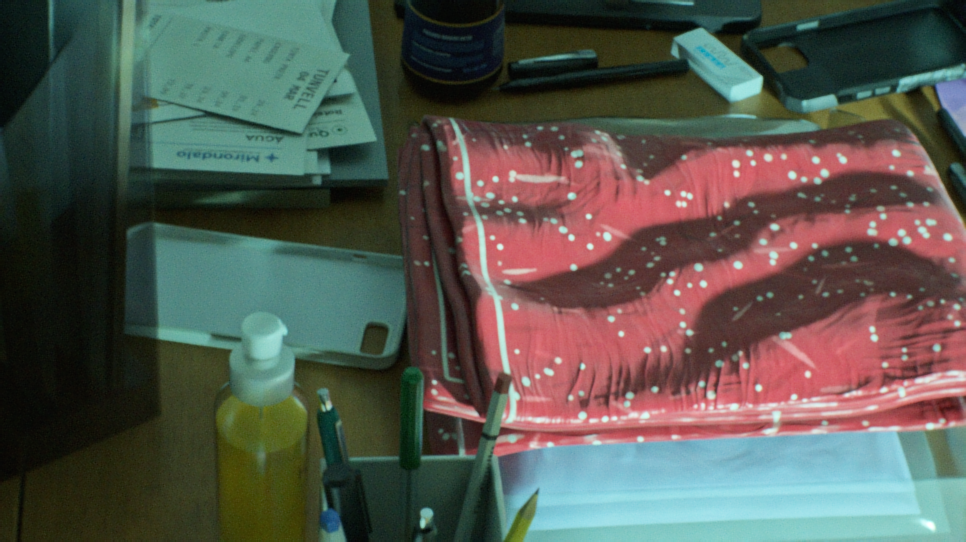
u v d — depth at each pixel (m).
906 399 1.244
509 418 1.201
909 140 1.377
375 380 1.321
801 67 1.555
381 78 1.521
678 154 1.340
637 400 1.219
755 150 1.348
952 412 1.256
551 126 1.353
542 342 1.237
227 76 1.446
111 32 1.133
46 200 1.177
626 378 1.231
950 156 1.496
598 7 1.568
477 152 1.328
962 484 1.286
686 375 1.232
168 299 1.355
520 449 1.229
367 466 1.138
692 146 1.344
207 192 1.412
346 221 1.418
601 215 1.307
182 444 1.277
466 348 1.226
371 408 1.305
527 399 1.209
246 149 1.403
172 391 1.306
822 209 1.323
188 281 1.367
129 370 1.316
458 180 1.312
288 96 1.435
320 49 1.471
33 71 1.143
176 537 1.228
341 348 1.334
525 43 1.557
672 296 1.269
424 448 1.285
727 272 1.282
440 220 1.299
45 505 1.239
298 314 1.352
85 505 1.240
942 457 1.301
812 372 1.236
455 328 1.245
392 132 1.481
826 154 1.352
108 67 1.146
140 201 1.412
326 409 1.110
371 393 1.314
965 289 1.282
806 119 1.515
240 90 1.437
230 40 1.473
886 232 1.313
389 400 1.311
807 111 1.513
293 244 1.385
